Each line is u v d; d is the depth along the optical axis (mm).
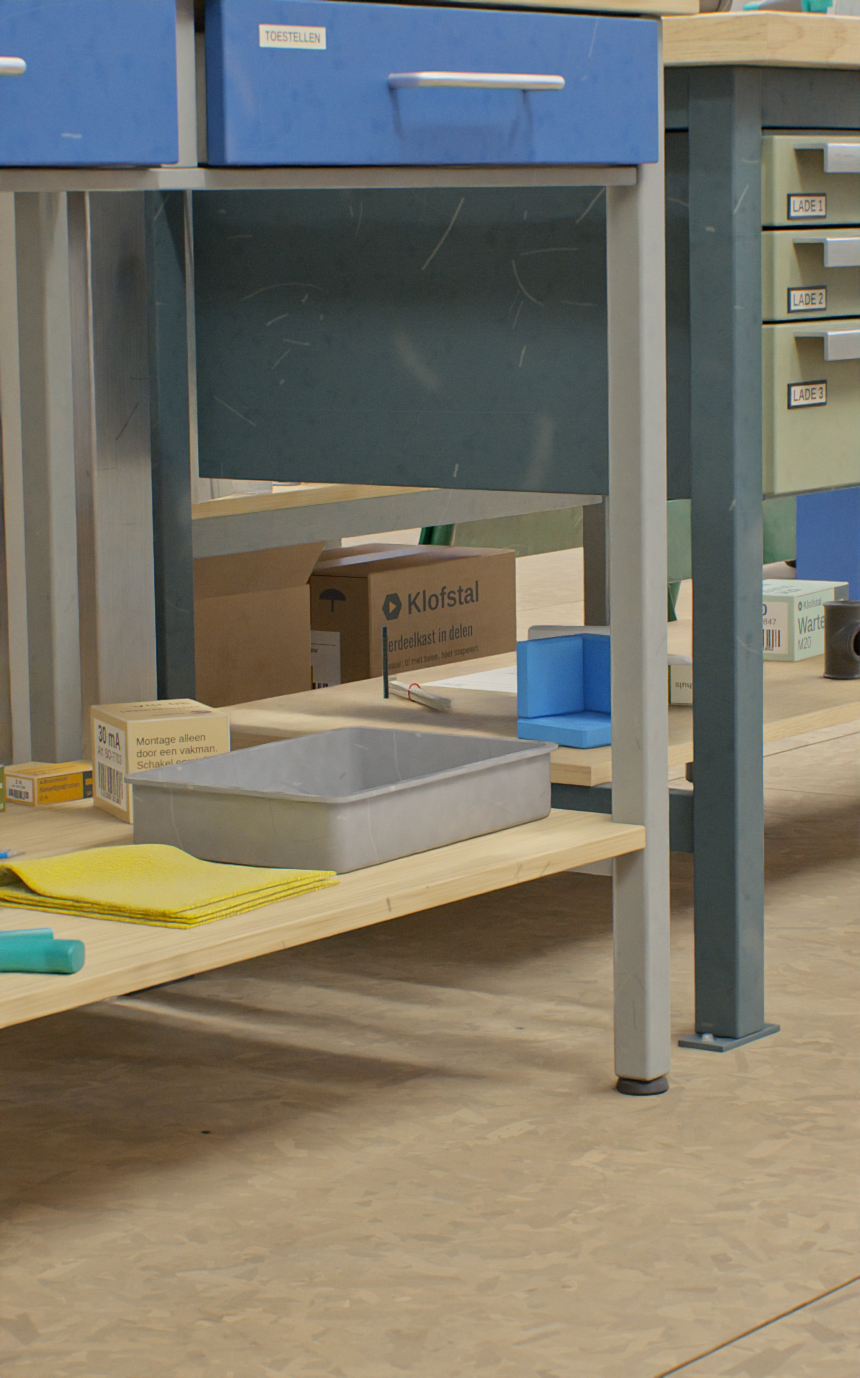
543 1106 2868
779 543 4677
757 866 3064
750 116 2977
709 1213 2560
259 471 3352
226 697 3870
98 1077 2986
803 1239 2493
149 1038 3122
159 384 3352
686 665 3473
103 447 3256
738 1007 3055
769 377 3021
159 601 3380
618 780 2874
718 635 3022
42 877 2576
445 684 3655
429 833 2761
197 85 2389
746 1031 3067
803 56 2943
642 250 2806
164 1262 2461
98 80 2261
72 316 3243
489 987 3304
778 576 6822
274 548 3864
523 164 2872
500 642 4255
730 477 2998
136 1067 3018
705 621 3028
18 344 3284
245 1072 2995
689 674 3473
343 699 3559
